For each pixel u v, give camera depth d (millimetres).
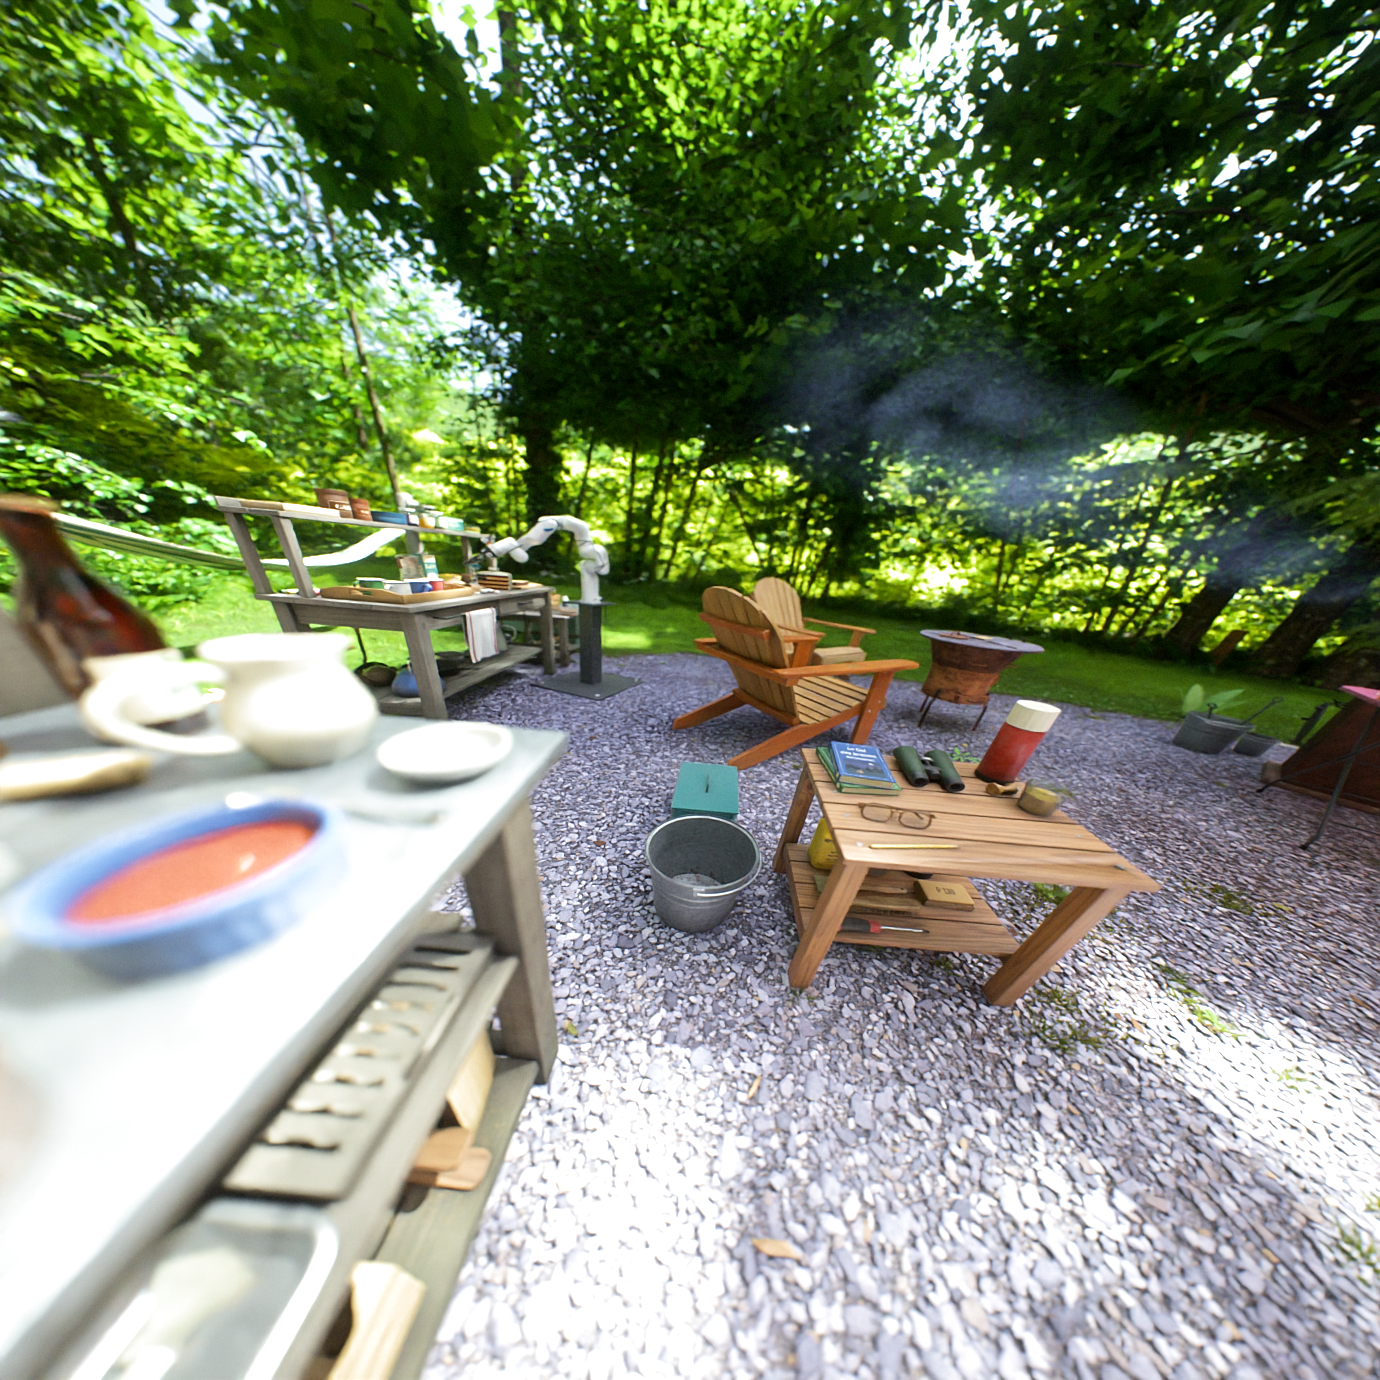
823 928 756
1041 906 1152
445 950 473
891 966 933
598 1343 460
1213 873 1350
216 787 281
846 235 5759
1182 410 5681
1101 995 912
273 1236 270
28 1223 105
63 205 9319
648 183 5959
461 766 291
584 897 1061
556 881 1092
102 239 6179
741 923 1022
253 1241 270
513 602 2184
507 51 4575
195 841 204
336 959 175
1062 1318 499
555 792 1499
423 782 307
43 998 152
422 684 1622
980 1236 559
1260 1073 790
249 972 167
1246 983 978
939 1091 715
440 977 414
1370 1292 542
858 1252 541
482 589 1962
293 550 1362
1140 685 4114
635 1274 504
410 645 1539
